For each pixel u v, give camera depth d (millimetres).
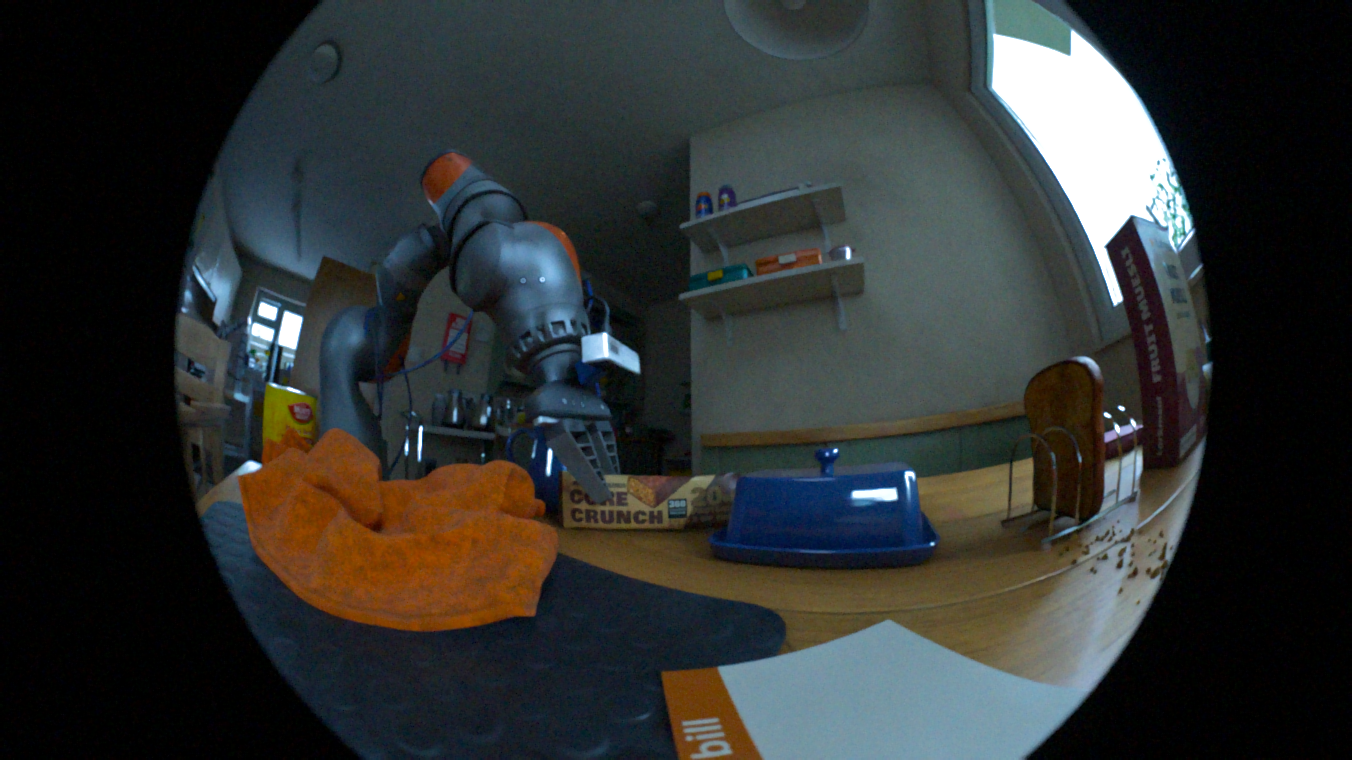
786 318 1028
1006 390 637
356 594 56
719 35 874
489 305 302
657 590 154
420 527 129
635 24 805
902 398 803
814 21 434
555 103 1168
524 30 716
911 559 148
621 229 2294
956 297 764
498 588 100
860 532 179
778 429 963
